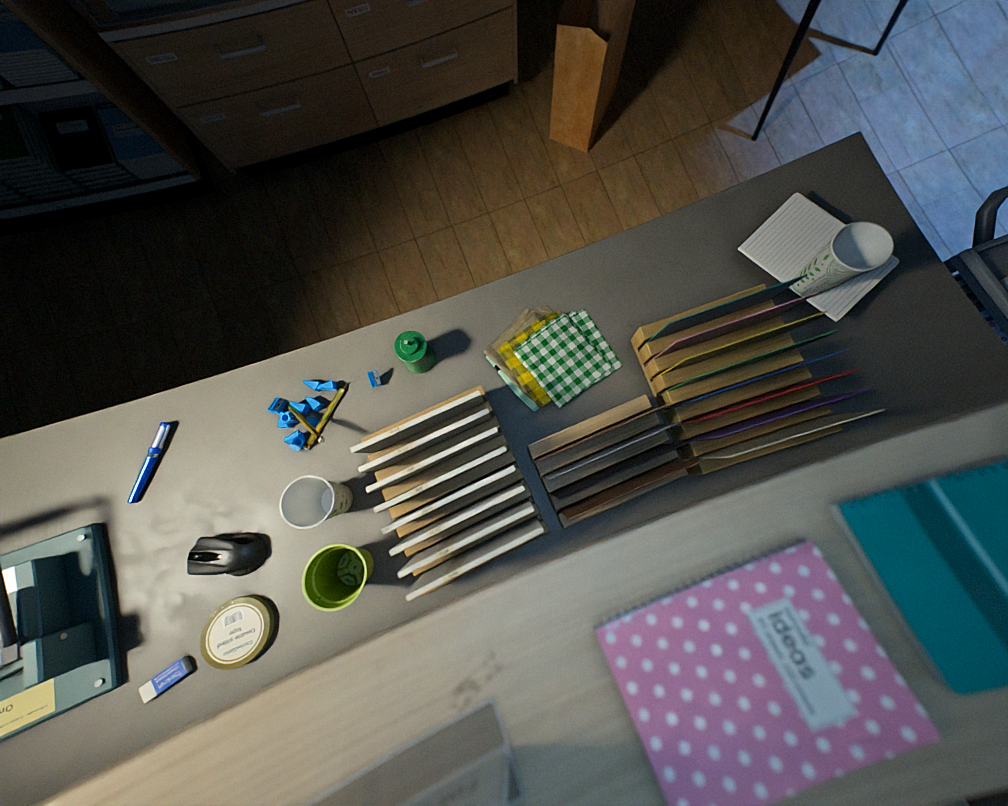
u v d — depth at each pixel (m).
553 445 0.736
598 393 0.821
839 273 0.727
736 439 0.733
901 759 0.393
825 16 2.020
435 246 1.878
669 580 0.417
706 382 0.752
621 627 0.399
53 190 1.755
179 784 0.399
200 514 0.794
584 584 0.418
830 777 0.380
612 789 0.389
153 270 1.871
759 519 0.427
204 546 0.756
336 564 0.762
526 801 0.389
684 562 0.420
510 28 1.701
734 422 0.739
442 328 0.852
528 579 0.420
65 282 1.863
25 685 0.677
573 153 1.947
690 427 0.738
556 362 0.817
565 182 1.922
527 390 0.805
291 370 0.841
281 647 0.750
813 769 0.380
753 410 0.741
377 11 1.509
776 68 1.988
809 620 0.399
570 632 0.410
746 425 0.671
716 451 0.735
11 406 1.772
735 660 0.394
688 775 0.380
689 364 0.758
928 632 0.398
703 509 0.429
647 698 0.389
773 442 0.637
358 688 0.406
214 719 0.406
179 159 1.731
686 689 0.390
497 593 0.418
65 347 1.813
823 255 0.735
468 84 1.822
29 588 0.722
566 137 1.921
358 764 0.396
